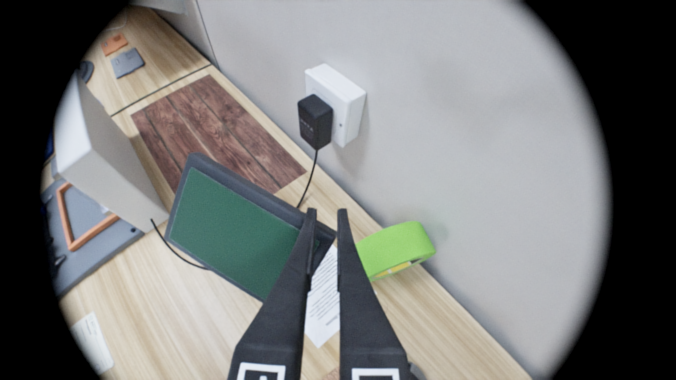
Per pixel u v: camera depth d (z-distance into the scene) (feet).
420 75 0.744
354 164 1.398
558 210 0.632
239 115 1.879
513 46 0.494
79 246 1.300
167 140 1.755
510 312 1.060
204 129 1.807
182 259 1.346
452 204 0.979
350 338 0.228
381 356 0.214
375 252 1.055
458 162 0.834
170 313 1.225
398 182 1.177
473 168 0.799
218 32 1.751
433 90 0.742
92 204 1.442
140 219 1.308
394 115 0.939
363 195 1.539
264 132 1.804
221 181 0.413
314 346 1.185
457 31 0.574
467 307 1.347
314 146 1.153
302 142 1.787
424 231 1.135
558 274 0.738
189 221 0.436
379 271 1.031
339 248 0.325
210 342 1.173
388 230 1.064
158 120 1.849
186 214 0.434
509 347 1.222
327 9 0.852
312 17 0.936
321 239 0.401
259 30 1.299
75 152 0.852
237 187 0.409
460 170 0.848
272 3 1.063
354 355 0.215
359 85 0.985
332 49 0.971
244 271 0.438
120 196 1.117
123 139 1.553
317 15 0.909
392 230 1.062
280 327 0.237
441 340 1.205
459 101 0.696
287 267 0.297
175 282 1.301
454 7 0.539
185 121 1.844
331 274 1.348
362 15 0.760
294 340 0.228
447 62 0.650
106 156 0.998
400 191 1.208
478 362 1.153
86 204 1.440
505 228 0.830
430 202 1.080
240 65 1.815
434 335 1.217
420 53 0.696
